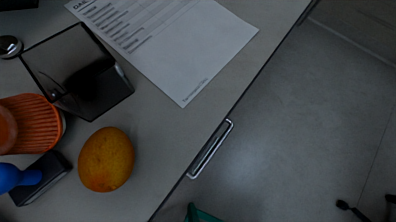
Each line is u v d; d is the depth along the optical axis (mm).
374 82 1377
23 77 254
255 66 284
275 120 1222
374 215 1059
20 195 190
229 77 275
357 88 1349
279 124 1214
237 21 312
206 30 301
